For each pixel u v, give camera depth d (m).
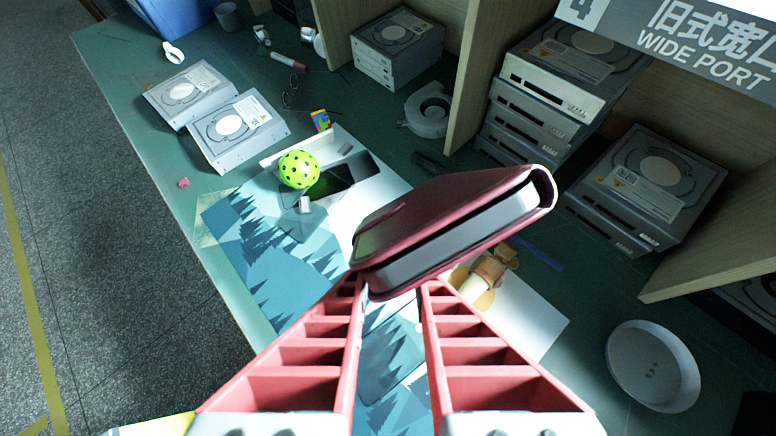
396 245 0.092
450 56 0.723
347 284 0.121
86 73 2.183
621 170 0.437
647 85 0.466
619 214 0.425
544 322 0.419
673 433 0.350
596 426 0.067
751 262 0.282
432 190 0.160
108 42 0.870
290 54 0.773
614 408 0.366
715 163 0.432
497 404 0.085
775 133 0.388
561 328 0.414
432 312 0.112
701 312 0.411
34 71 2.251
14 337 1.257
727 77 0.212
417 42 0.624
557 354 0.400
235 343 1.187
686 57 0.222
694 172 0.428
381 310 0.443
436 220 0.092
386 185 0.551
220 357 1.165
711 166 0.430
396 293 0.094
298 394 0.084
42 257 1.441
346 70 0.725
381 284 0.096
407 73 0.664
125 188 1.617
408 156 0.582
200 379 1.132
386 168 0.570
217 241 0.518
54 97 2.069
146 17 0.821
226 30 0.845
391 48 0.621
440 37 0.656
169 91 0.669
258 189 0.567
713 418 0.354
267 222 0.530
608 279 0.443
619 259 0.456
